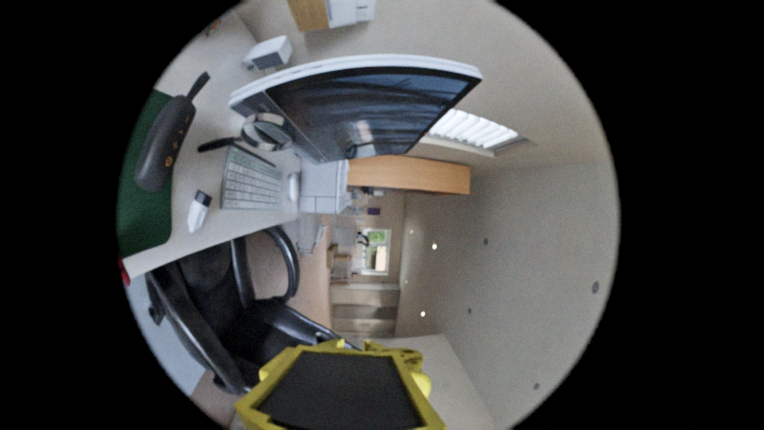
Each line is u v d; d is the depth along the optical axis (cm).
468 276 217.6
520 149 84.0
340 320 623.4
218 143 19.0
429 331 315.6
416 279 450.1
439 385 145.1
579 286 48.1
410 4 14.7
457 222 264.0
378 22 22.4
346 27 24.3
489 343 138.3
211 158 23.5
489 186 182.4
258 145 22.3
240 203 34.6
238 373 21.5
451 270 270.2
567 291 60.1
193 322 16.8
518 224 132.9
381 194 422.8
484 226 192.5
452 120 87.7
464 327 199.8
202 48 7.1
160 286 13.5
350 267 607.2
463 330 200.1
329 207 79.9
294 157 68.3
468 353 170.2
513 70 25.0
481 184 199.3
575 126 26.5
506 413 44.9
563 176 72.8
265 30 18.8
